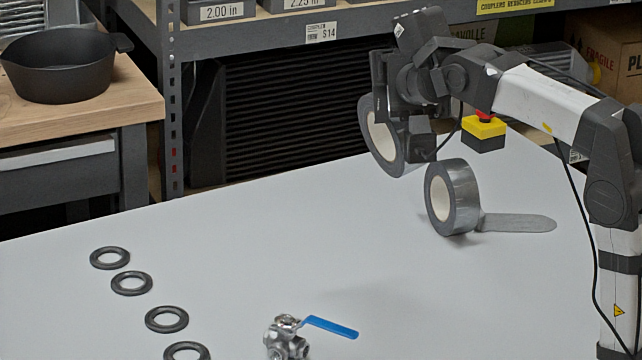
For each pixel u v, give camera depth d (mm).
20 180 2120
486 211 2149
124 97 2153
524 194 2213
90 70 2104
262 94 2547
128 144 2190
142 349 1736
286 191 2196
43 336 1754
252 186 2210
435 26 1484
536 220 2119
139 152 2208
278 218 2104
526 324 1822
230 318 1817
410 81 1529
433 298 1884
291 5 2376
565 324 1824
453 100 2823
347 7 2422
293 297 1876
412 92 1533
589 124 1328
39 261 1947
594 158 1324
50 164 2134
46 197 2160
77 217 2801
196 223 2079
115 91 2178
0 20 2418
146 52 2801
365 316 1833
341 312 1841
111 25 2711
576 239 2065
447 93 1457
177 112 2344
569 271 1967
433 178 2062
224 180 2595
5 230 2833
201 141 2527
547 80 1400
